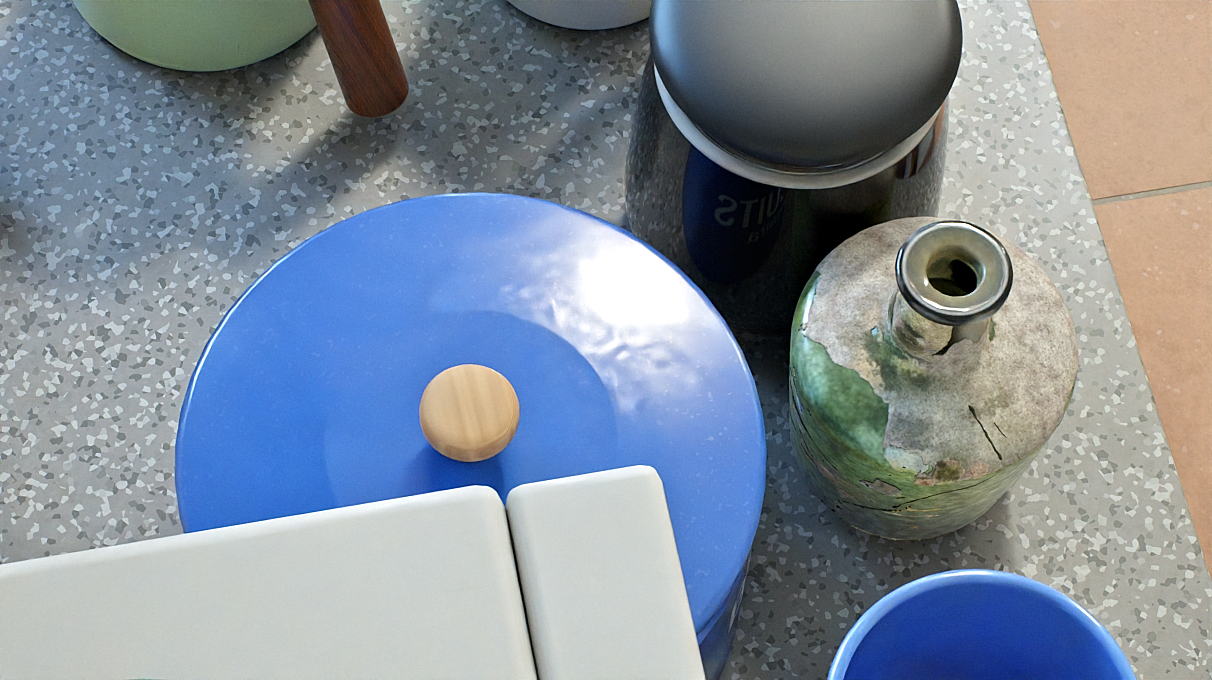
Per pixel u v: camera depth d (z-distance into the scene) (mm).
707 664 739
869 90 734
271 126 863
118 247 842
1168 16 1988
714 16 743
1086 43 1975
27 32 878
